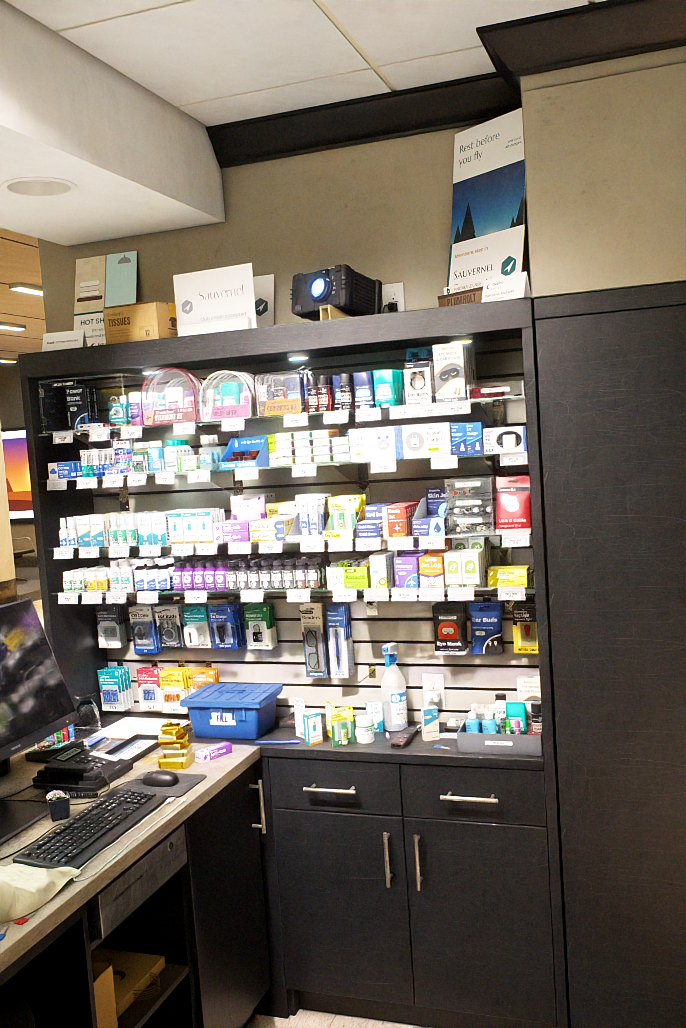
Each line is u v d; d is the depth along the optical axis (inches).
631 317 99.44
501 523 107.62
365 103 116.17
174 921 103.13
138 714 136.86
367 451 111.33
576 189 99.69
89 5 87.41
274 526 116.10
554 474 103.61
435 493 116.66
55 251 135.98
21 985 88.60
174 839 99.26
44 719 100.09
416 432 109.22
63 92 93.76
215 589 132.09
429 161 117.63
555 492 103.77
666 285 98.03
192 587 120.92
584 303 100.81
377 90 113.90
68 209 115.33
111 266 132.79
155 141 110.42
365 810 114.94
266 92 112.09
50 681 103.13
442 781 111.40
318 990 119.49
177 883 102.52
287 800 118.20
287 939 120.19
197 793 103.44
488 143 111.84
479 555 109.36
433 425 108.48
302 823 117.85
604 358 100.72
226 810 111.27
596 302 100.41
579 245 100.16
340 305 110.92
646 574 101.57
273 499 125.73
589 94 98.34
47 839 90.58
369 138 119.19
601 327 100.50
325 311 112.02
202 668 133.25
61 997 87.23
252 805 117.96
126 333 121.88
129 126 105.15
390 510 111.26
